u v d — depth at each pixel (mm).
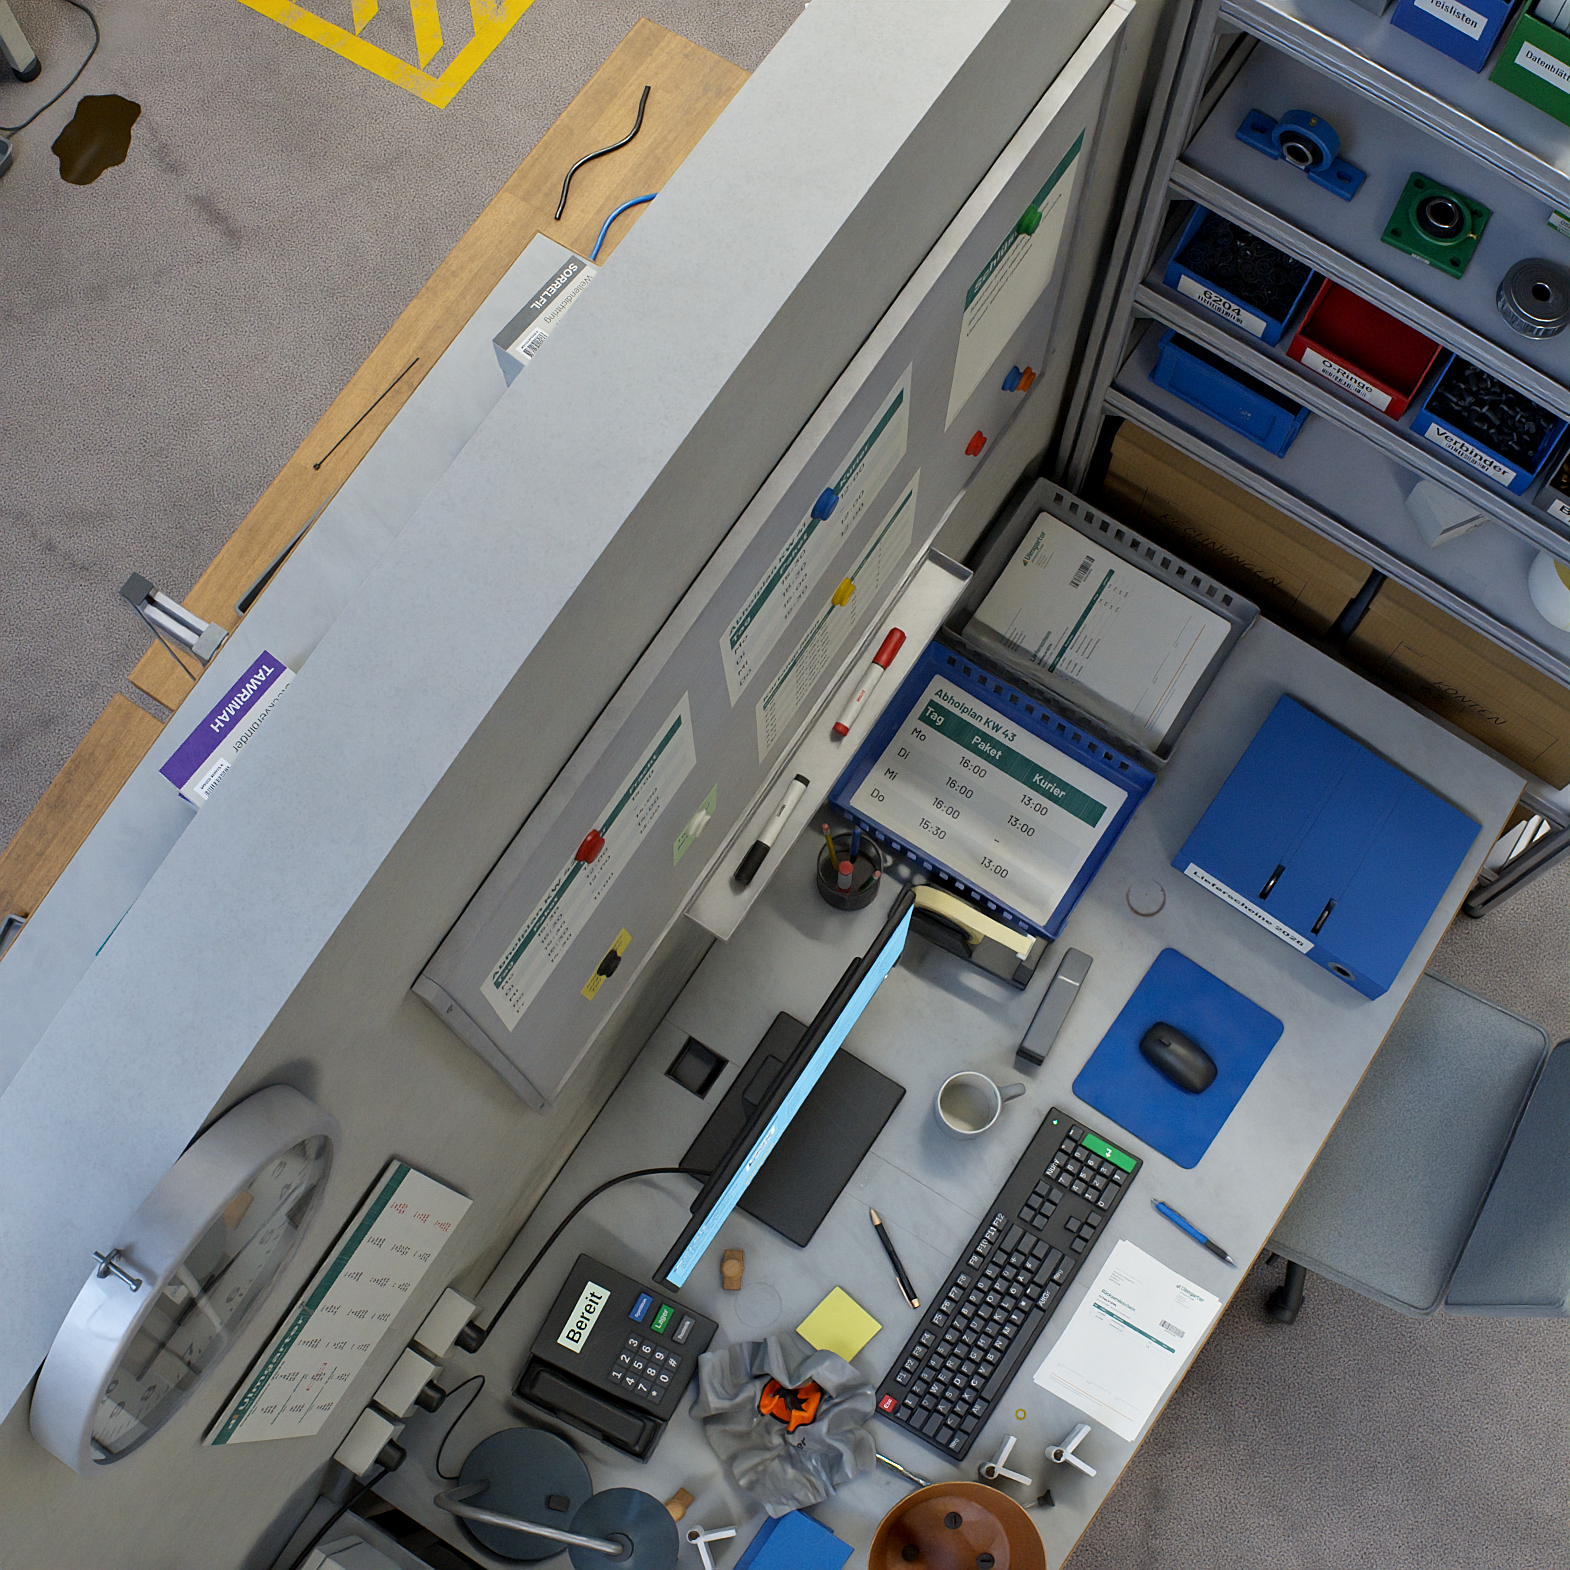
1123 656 2934
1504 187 2242
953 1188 2762
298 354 3881
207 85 4037
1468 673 2938
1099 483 3204
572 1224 2752
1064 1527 2648
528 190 2957
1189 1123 2777
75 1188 1323
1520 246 2223
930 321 1851
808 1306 2724
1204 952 2839
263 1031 1349
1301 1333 3424
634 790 1850
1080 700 2918
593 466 1447
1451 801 2890
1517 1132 3015
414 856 1435
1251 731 2917
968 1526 2643
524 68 4036
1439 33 1899
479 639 1416
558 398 1460
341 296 3911
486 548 1432
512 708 1448
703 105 2991
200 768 1851
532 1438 2660
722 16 4064
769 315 1475
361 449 2857
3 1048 1888
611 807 1808
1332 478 2754
